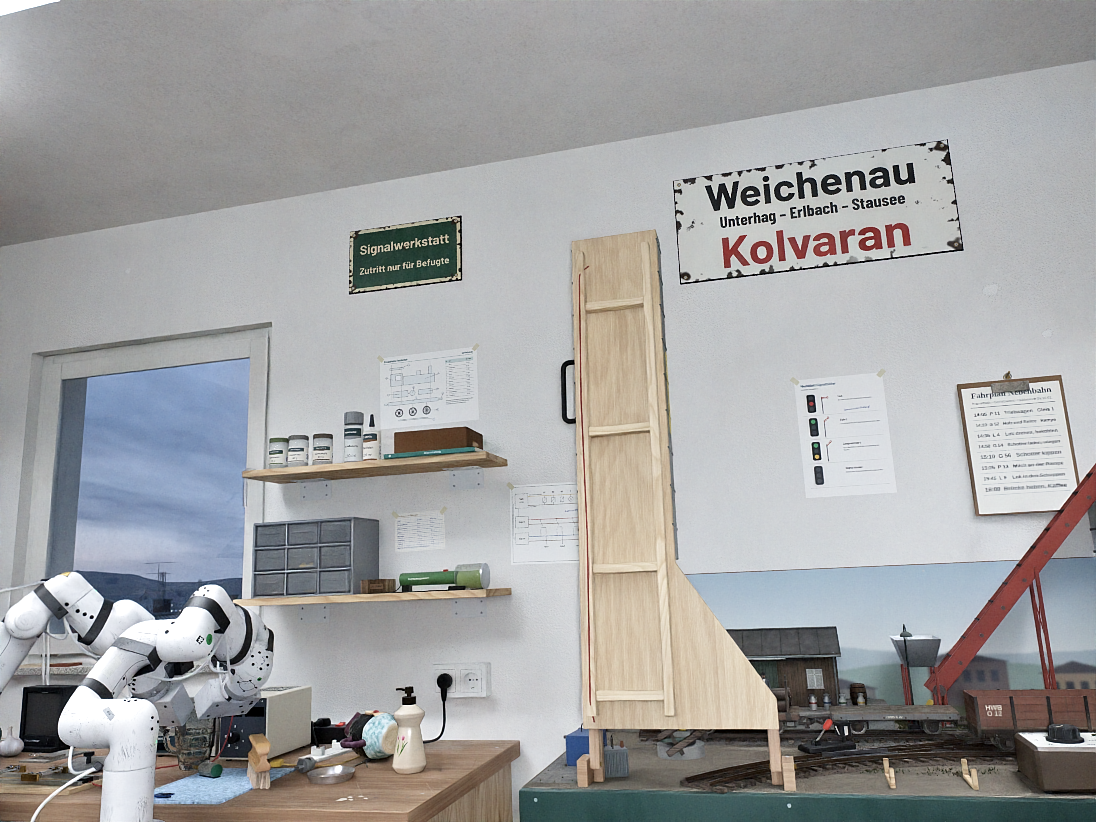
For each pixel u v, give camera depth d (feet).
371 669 7.513
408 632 7.490
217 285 8.736
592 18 6.133
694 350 7.307
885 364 6.876
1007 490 6.420
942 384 6.734
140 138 7.476
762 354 7.149
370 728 6.383
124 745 4.632
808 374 7.019
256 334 8.673
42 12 5.826
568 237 7.817
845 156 7.267
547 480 7.426
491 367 7.768
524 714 7.090
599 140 7.846
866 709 5.624
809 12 6.170
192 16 5.931
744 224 7.384
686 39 6.420
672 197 7.627
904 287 6.953
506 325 7.809
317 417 8.138
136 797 4.613
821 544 6.740
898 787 4.387
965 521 6.503
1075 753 4.132
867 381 6.882
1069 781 4.117
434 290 8.072
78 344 9.058
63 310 9.201
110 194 8.486
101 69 6.480
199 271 8.829
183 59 6.401
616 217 7.731
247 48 6.304
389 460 7.200
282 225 8.669
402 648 7.476
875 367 6.891
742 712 4.491
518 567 7.344
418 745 6.016
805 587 6.693
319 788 5.634
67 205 8.682
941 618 6.402
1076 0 6.163
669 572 4.804
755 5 6.068
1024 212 6.822
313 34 6.178
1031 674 6.180
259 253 8.676
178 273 8.894
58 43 6.156
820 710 5.984
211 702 5.980
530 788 4.714
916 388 6.779
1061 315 6.605
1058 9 6.256
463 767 6.090
